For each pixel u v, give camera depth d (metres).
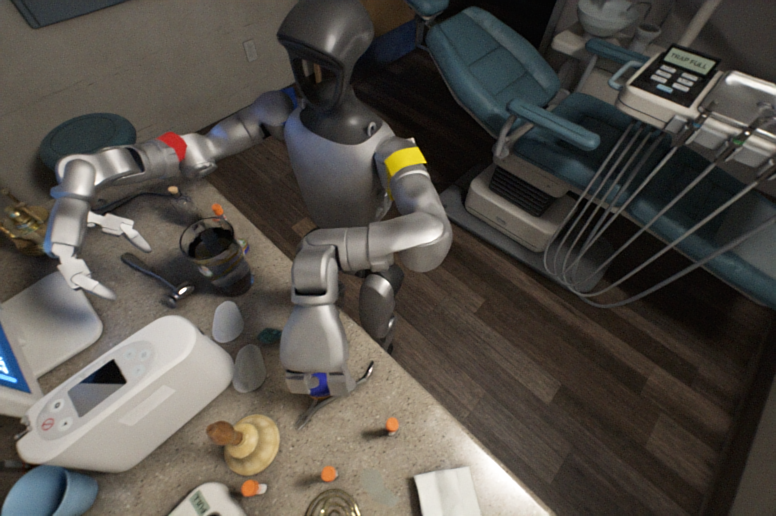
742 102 0.886
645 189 1.238
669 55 0.988
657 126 0.932
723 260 1.137
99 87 1.728
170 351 0.454
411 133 2.383
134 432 0.468
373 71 2.778
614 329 1.604
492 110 1.386
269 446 0.520
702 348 1.556
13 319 0.632
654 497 1.250
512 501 0.498
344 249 0.461
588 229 1.890
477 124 2.443
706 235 1.163
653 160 1.319
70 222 0.484
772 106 0.873
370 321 1.015
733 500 1.161
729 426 1.381
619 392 1.450
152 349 0.454
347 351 0.454
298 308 0.443
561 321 1.624
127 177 0.551
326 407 0.565
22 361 0.498
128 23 1.665
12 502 0.437
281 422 0.553
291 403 0.569
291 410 0.563
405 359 1.521
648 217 1.207
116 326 0.640
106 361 0.444
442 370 1.496
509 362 1.516
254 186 2.096
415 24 2.823
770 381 1.381
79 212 0.497
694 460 1.315
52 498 0.483
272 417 0.557
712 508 1.206
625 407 1.417
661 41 1.878
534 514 0.489
